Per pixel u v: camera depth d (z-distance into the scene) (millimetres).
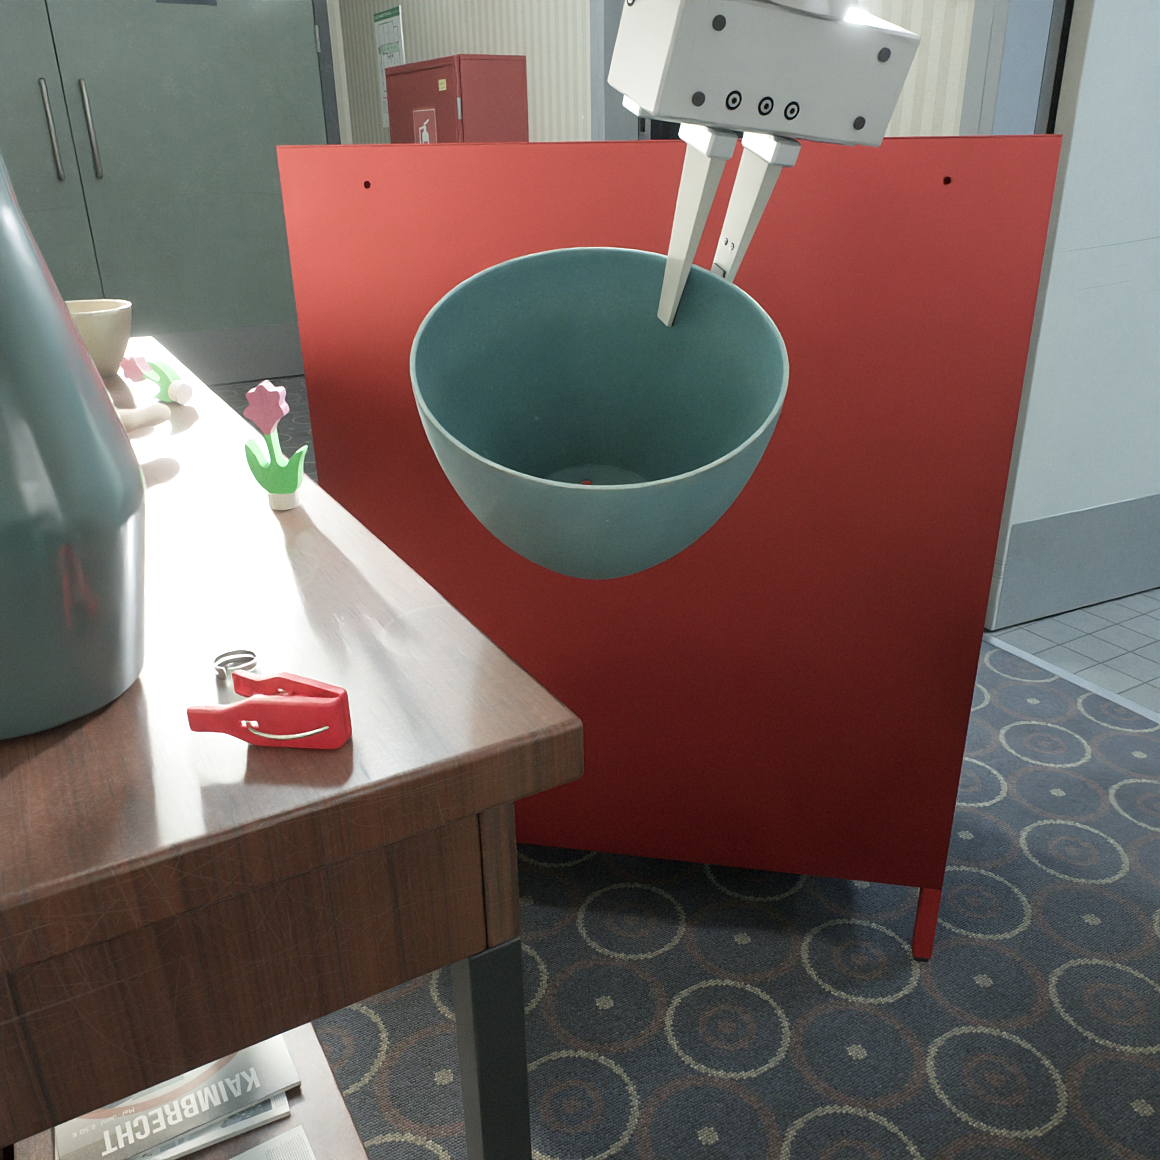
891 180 1002
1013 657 2171
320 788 378
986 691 2039
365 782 381
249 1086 979
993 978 1343
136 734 415
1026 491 2154
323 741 400
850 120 488
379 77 4218
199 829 356
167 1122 944
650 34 442
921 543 1141
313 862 378
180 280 4504
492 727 416
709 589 1212
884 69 477
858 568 1167
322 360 1189
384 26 4061
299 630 502
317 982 435
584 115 2952
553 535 468
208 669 466
